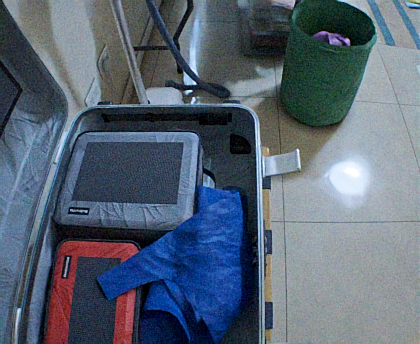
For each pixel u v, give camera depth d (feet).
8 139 1.793
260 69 5.323
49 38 2.699
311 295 3.399
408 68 5.340
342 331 3.159
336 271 3.529
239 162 2.303
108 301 1.541
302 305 3.345
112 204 1.804
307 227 3.835
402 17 6.243
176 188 1.848
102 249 1.695
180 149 1.992
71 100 3.238
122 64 4.694
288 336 3.172
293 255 3.657
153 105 2.157
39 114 2.094
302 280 3.496
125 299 1.549
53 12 2.700
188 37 5.857
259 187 1.805
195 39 5.815
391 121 4.678
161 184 1.864
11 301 1.430
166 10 6.407
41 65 1.844
